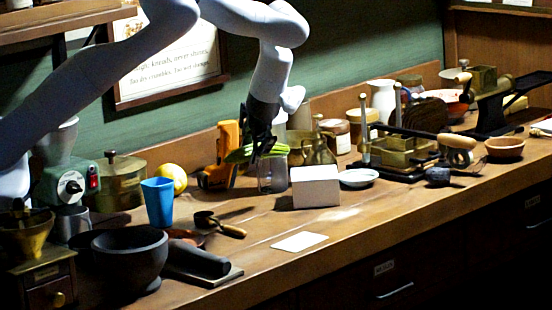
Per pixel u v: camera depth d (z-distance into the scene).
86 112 3.058
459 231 3.063
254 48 3.391
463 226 3.077
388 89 3.548
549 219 3.235
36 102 2.470
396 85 3.200
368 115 3.390
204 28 3.250
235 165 3.131
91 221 2.971
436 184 3.019
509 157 3.162
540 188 3.257
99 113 3.084
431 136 3.074
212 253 2.713
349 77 3.652
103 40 3.060
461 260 3.085
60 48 2.969
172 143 3.216
